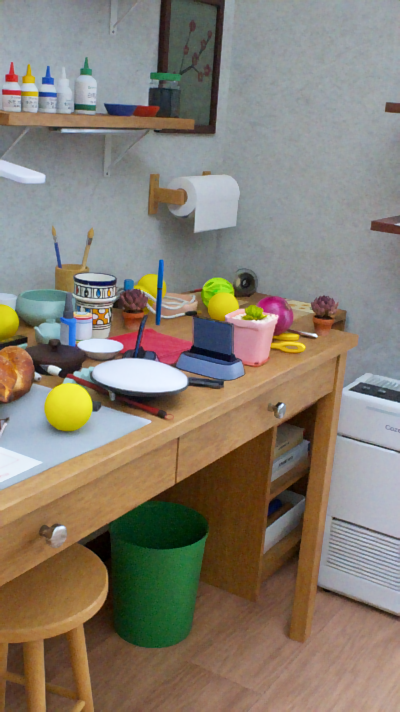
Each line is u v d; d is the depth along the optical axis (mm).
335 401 1789
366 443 2030
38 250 1796
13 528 990
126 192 2010
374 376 2149
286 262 2307
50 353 1402
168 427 1203
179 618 1905
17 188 1703
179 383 1260
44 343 1523
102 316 1587
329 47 2112
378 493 2020
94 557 1437
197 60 2124
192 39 2086
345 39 2085
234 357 1450
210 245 2390
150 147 2051
